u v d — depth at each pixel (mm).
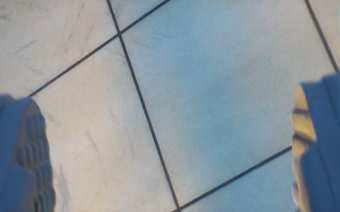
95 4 1514
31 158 127
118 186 1429
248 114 1310
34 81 1570
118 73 1463
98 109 1476
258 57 1314
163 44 1418
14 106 129
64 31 1546
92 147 1472
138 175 1409
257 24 1323
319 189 107
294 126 137
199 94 1365
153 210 1383
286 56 1287
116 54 1471
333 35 1249
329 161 111
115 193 1430
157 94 1411
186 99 1377
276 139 1277
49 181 142
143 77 1432
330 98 125
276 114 1283
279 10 1305
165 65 1410
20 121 125
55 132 1524
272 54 1301
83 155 1480
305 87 129
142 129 1418
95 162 1464
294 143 139
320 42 1259
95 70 1492
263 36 1314
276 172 1270
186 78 1383
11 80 1603
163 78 1409
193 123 1363
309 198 107
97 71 1489
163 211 1372
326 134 116
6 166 115
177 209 1357
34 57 1579
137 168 1412
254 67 1316
